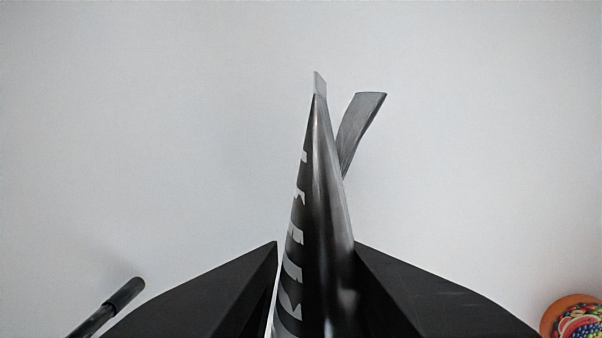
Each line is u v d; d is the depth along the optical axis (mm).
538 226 356
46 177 373
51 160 371
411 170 355
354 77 348
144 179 368
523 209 355
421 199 358
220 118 358
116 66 357
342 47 346
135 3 350
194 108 358
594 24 334
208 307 86
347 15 343
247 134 359
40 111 366
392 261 113
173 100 359
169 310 84
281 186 363
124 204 372
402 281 98
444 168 354
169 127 362
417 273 102
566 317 337
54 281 385
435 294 89
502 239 359
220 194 367
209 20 349
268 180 363
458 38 340
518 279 362
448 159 353
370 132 353
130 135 364
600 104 341
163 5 349
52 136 368
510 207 355
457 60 342
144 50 355
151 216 372
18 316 391
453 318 77
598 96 340
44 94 364
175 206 370
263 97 354
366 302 120
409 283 96
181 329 76
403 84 347
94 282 383
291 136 357
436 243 362
